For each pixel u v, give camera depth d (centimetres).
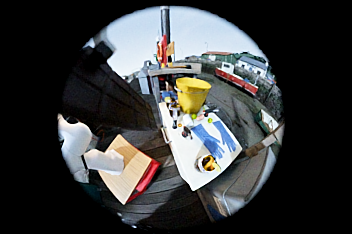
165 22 69.4
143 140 93.2
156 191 45.1
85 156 10.4
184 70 55.1
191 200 35.1
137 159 35.9
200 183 20.2
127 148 40.8
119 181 22.7
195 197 37.3
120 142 43.7
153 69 53.7
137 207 25.1
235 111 274.9
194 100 41.0
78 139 7.6
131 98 7.8
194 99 40.4
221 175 31.1
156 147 85.9
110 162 22.3
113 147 39.7
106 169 18.2
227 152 28.7
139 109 9.1
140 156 37.5
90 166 9.9
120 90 5.4
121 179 24.1
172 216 20.2
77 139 7.2
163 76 178.0
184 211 24.8
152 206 29.9
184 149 33.9
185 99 43.4
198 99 40.1
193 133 40.8
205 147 33.5
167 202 35.2
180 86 38.9
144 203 31.5
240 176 13.9
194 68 63.6
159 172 62.4
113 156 27.7
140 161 35.1
